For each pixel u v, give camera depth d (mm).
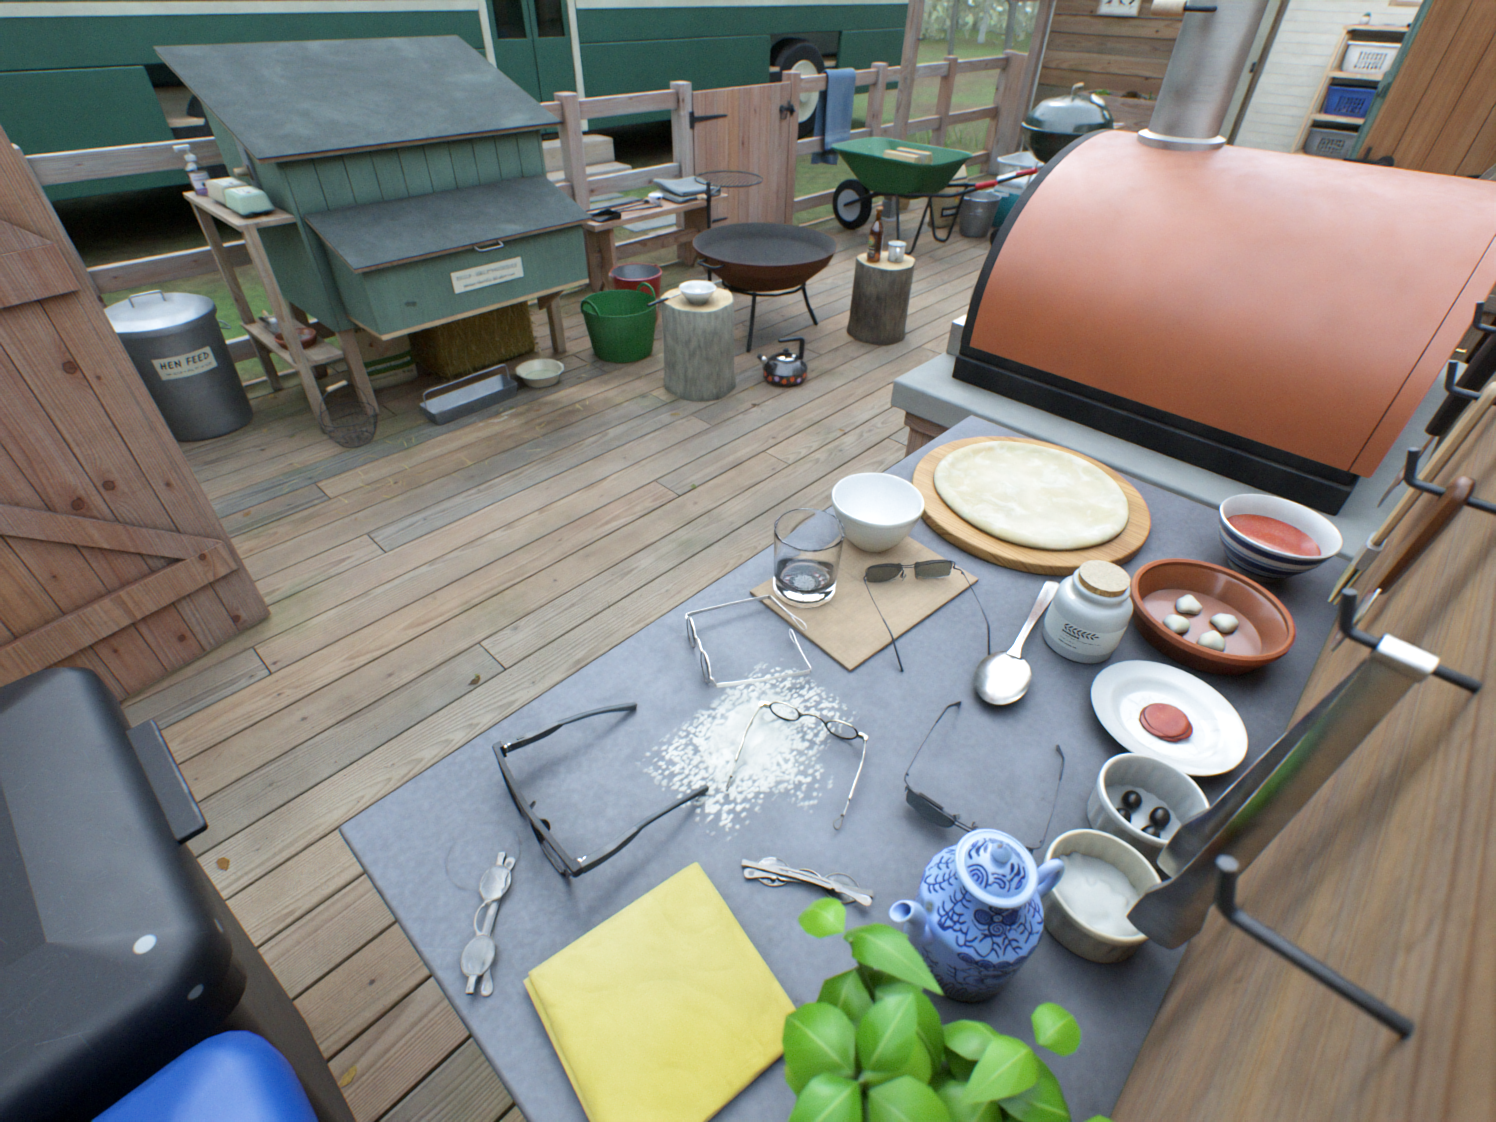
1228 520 947
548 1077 495
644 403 3182
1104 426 1290
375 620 2102
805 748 709
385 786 1679
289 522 2459
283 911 1454
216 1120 491
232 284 2915
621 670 783
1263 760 429
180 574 1832
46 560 1605
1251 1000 351
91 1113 569
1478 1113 162
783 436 2979
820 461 2832
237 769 1707
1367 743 422
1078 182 1298
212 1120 491
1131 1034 522
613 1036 501
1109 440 1276
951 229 5097
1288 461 1124
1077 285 1251
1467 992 192
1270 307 1091
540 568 2297
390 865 609
